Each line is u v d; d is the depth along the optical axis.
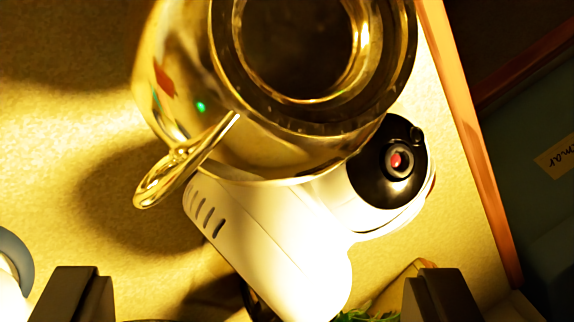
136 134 0.343
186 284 0.437
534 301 0.835
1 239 0.322
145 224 0.386
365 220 0.345
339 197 0.338
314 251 0.320
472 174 0.515
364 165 0.333
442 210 0.523
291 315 0.327
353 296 0.543
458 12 1.473
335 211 0.343
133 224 0.381
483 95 0.850
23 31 0.282
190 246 0.415
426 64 0.409
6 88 0.295
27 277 0.333
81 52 0.300
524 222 0.777
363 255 0.512
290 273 0.316
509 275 0.655
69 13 0.286
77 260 0.379
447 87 0.433
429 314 0.092
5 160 0.317
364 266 0.522
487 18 1.438
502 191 0.807
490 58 1.385
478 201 0.539
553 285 0.743
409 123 0.348
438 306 0.092
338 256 0.332
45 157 0.326
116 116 0.330
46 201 0.343
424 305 0.094
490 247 0.599
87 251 0.378
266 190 0.324
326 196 0.341
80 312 0.090
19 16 0.277
